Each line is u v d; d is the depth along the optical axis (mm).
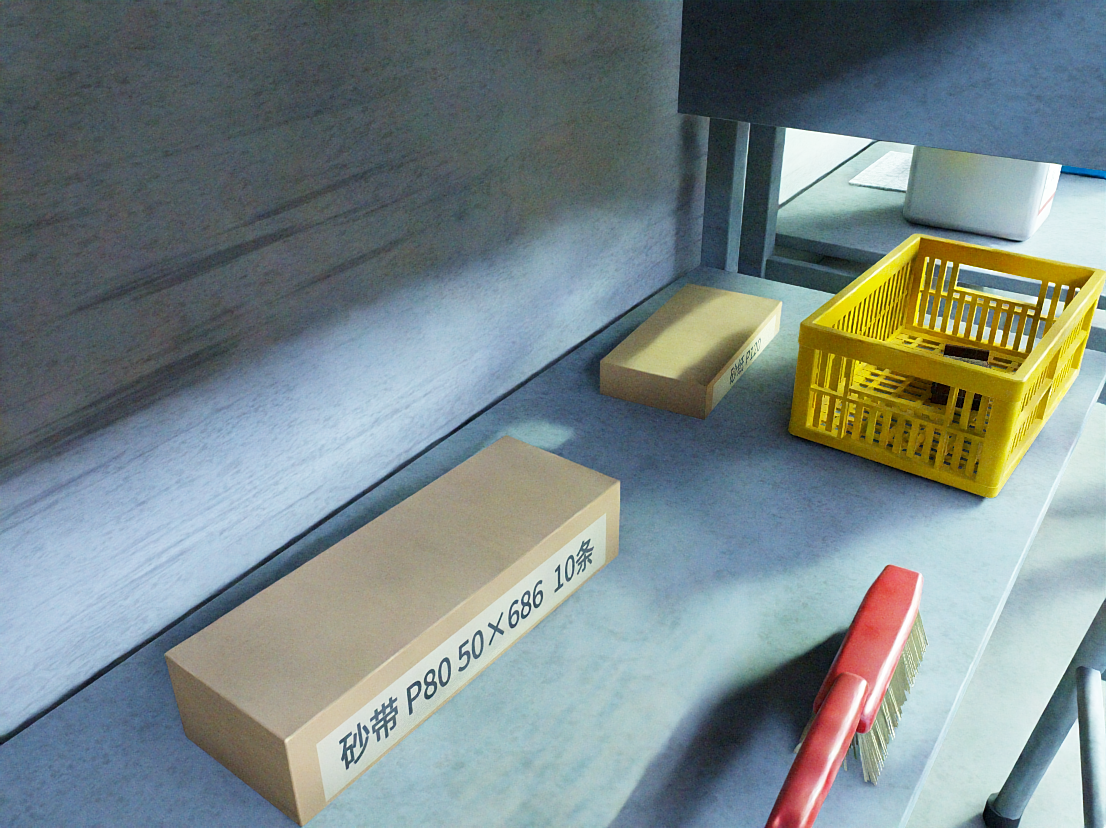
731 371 1097
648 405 1079
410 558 740
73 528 736
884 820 630
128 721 709
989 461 897
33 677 743
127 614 798
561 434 1033
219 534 856
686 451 1001
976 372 871
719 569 842
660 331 1145
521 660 754
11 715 736
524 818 635
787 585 824
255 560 900
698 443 1014
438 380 1052
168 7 688
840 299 1003
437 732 696
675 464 981
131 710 718
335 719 625
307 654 656
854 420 969
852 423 1023
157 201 720
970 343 1163
